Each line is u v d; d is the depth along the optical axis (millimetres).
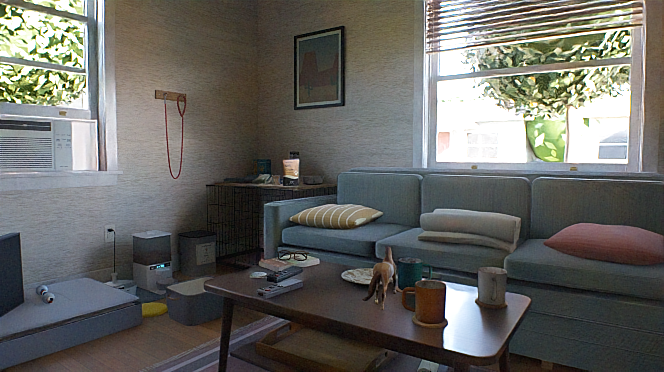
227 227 3608
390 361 1422
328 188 3392
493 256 1772
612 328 1505
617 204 1950
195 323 2144
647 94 2173
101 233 2720
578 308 1568
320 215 2347
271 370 1374
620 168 2336
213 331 2076
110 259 2776
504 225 1835
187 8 3179
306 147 3542
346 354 1460
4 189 2247
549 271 1633
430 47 2885
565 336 1598
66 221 2538
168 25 3054
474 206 2343
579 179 2058
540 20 2464
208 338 1993
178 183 3190
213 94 3424
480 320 1126
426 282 1156
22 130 2254
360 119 3226
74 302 2016
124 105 2812
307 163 3545
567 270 1595
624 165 2324
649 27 2147
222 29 3466
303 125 3548
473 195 2346
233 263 3340
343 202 2856
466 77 2820
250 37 3728
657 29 2127
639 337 1456
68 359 1746
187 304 2119
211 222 3371
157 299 2529
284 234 2423
